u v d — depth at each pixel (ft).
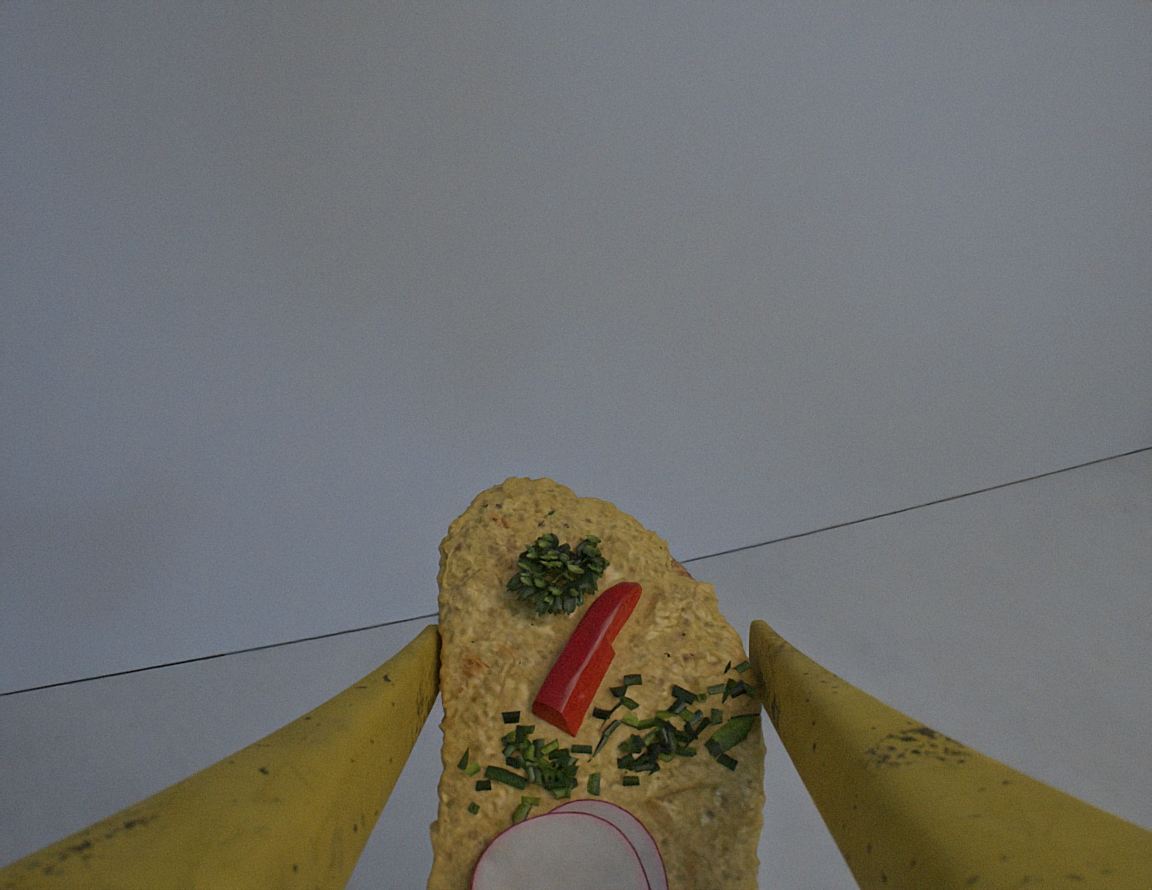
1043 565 2.244
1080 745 1.696
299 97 1.413
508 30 1.470
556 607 0.546
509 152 1.587
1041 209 2.083
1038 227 2.110
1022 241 2.115
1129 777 1.616
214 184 1.437
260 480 1.761
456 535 0.602
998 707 1.803
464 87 1.498
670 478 2.124
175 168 1.401
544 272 1.737
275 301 1.583
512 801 0.483
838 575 2.229
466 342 1.759
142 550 1.748
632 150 1.663
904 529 2.405
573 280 1.767
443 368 1.772
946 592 2.157
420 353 1.738
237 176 1.444
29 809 1.545
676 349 1.936
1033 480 2.625
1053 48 1.848
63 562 1.698
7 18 1.201
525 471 1.971
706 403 2.042
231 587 1.869
